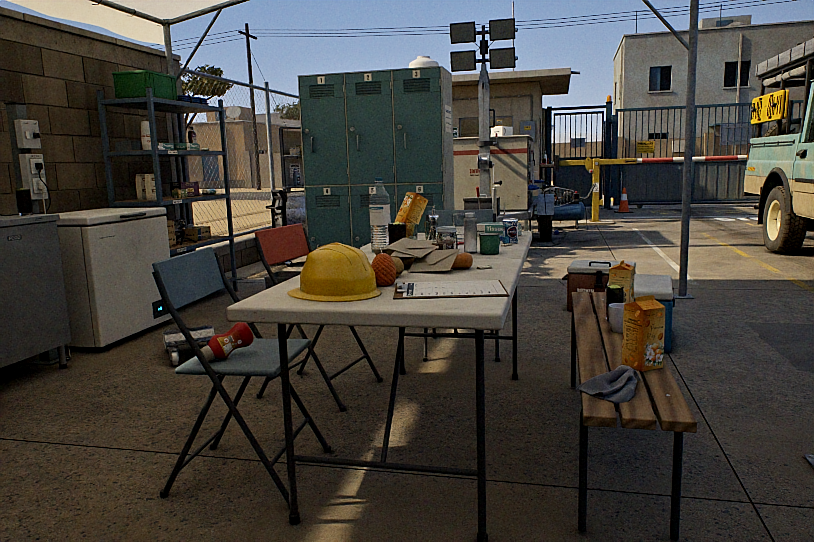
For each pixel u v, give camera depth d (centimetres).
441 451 245.8
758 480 216.6
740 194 1302.9
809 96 626.8
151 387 329.2
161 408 299.6
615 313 239.2
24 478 234.7
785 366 330.5
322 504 210.1
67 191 463.0
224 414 289.8
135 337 429.8
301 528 196.5
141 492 221.7
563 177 1390.5
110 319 399.7
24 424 285.6
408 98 469.7
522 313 462.4
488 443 251.5
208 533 195.4
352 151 486.6
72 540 194.0
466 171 802.1
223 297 554.5
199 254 230.5
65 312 361.8
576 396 298.1
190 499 215.9
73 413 296.9
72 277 388.6
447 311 159.1
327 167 493.4
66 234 384.2
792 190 644.7
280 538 191.6
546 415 277.1
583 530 188.0
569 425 266.0
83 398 316.3
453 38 740.4
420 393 308.4
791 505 200.6
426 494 214.3
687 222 486.8
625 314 201.0
